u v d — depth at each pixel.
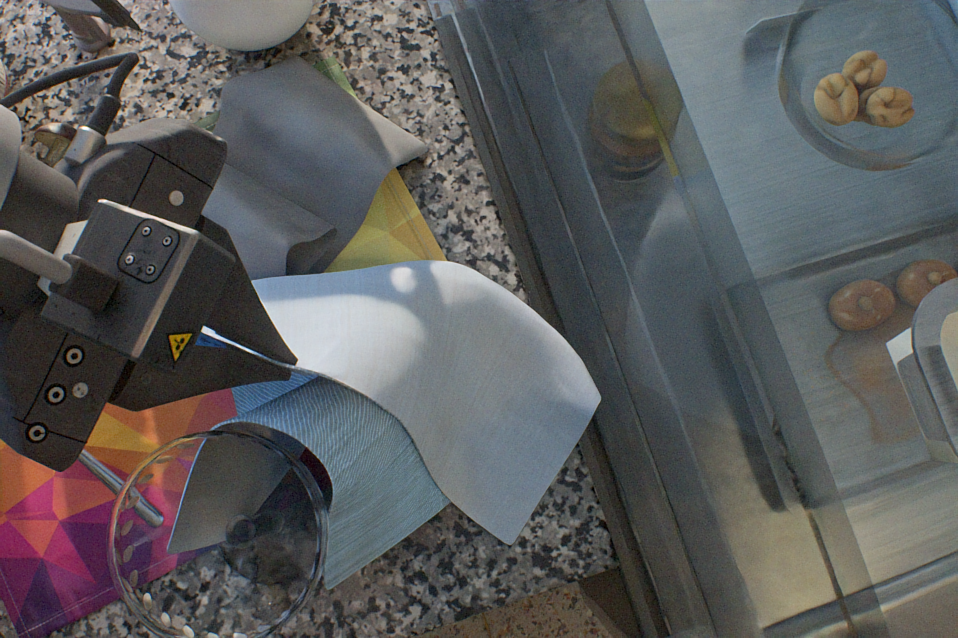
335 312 0.452
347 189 0.536
